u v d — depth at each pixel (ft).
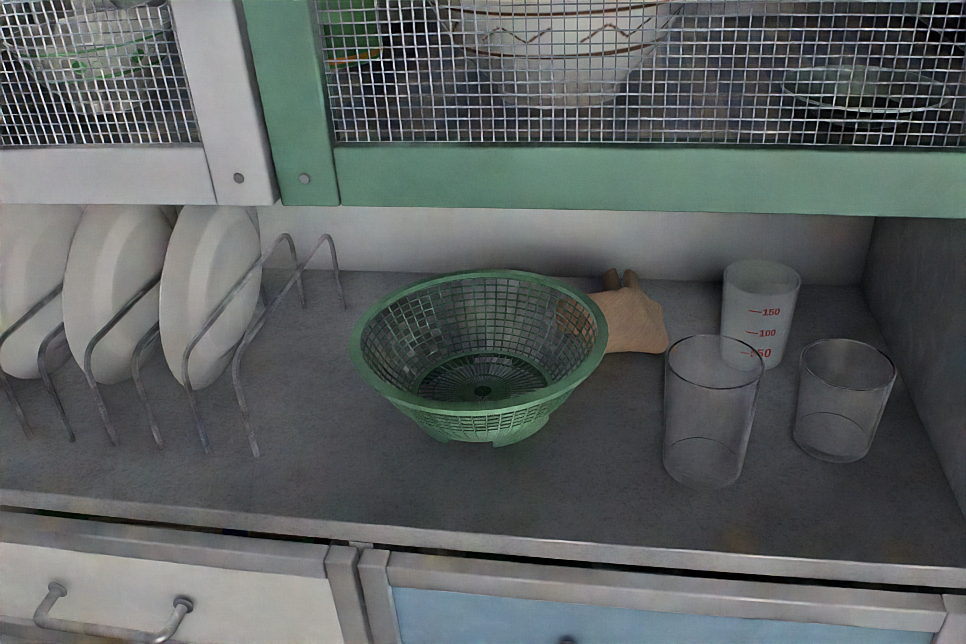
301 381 2.461
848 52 1.952
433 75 1.952
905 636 1.789
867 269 2.688
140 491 2.076
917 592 1.848
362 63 2.083
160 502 2.038
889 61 1.869
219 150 1.384
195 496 2.051
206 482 2.094
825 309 2.645
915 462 2.007
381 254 3.009
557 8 1.417
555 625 1.958
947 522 1.832
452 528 1.913
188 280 2.117
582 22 1.444
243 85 1.312
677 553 1.822
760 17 2.328
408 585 1.936
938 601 1.733
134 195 1.463
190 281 2.123
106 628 2.064
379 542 1.965
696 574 2.396
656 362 2.443
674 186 1.290
